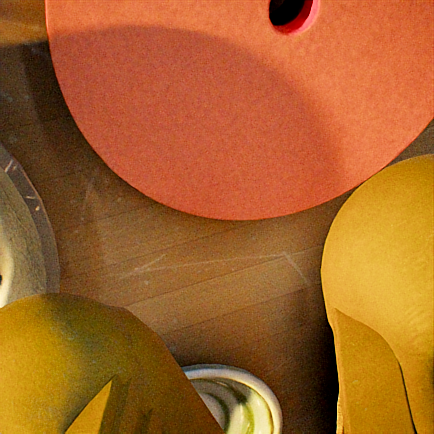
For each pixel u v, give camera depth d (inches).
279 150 9.57
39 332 3.14
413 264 2.52
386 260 2.58
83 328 3.19
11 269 9.12
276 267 11.78
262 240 11.38
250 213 9.95
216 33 8.41
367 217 2.68
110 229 10.28
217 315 11.87
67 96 8.17
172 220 10.58
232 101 8.95
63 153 9.43
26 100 8.89
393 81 9.65
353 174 10.23
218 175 9.44
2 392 3.06
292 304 12.35
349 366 2.56
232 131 9.17
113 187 9.95
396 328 2.54
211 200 9.60
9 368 3.08
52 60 7.90
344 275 2.73
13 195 8.08
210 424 3.71
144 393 3.27
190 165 9.21
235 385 12.12
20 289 9.00
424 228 2.53
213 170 9.37
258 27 8.56
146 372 3.32
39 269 8.44
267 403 12.06
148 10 7.99
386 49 9.35
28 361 3.08
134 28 8.04
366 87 9.54
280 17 9.25
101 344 3.18
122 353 3.23
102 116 8.44
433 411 2.25
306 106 9.37
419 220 2.55
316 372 13.50
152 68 8.35
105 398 3.05
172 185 9.27
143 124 8.68
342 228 2.78
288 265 11.85
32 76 8.77
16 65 8.63
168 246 10.80
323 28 8.87
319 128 9.62
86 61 8.04
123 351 3.24
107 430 2.95
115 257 10.56
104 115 8.44
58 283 8.43
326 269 2.86
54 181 9.59
